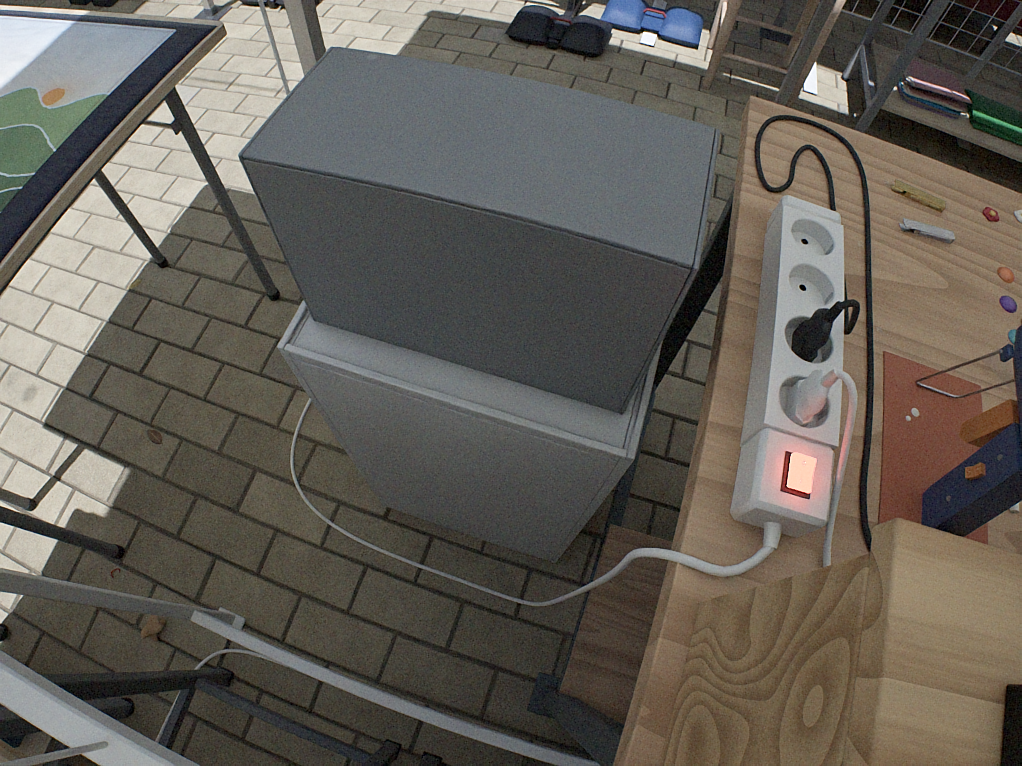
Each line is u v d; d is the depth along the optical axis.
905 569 0.164
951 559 0.165
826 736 0.165
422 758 0.886
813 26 1.339
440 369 0.534
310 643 1.004
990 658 0.151
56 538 0.865
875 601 0.167
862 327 0.442
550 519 0.771
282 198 0.385
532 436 0.521
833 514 0.349
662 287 0.345
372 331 0.530
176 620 1.006
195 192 1.486
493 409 0.512
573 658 0.862
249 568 1.059
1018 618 0.156
